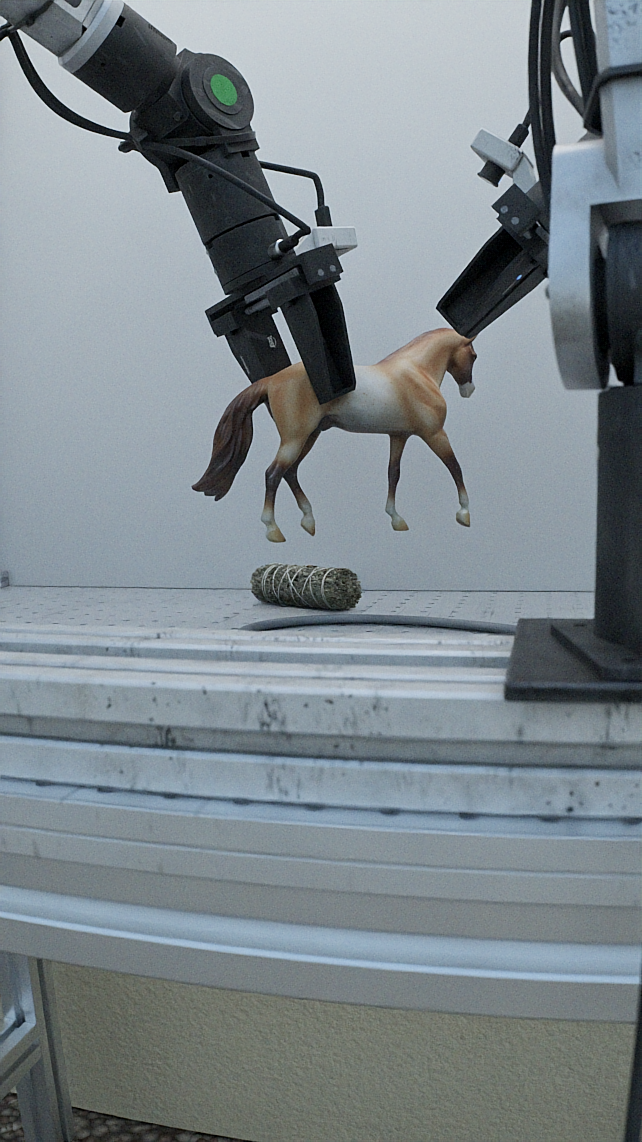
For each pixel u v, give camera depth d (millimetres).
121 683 303
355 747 293
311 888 280
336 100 851
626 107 283
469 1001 282
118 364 925
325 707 287
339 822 277
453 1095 985
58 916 320
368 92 844
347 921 289
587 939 272
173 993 1051
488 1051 971
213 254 595
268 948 300
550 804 273
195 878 290
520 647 318
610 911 269
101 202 916
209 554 920
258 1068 1036
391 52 835
